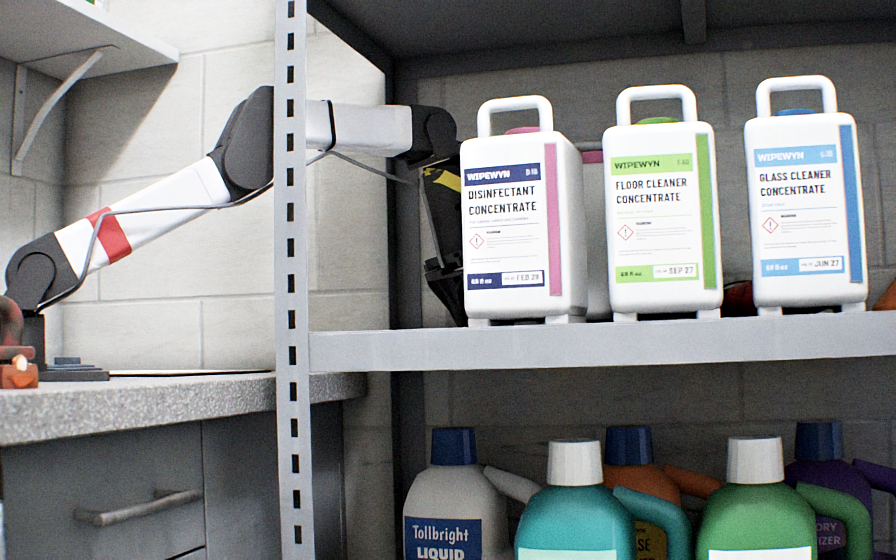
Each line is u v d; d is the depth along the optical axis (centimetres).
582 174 105.3
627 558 96.2
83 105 155.6
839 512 93.3
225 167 101.8
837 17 120.2
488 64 135.3
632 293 93.6
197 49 149.8
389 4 116.1
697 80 127.5
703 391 124.7
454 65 136.7
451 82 137.3
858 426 118.6
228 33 148.4
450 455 120.3
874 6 115.3
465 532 116.4
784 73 124.2
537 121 133.4
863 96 121.0
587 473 99.1
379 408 137.1
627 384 127.6
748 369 123.2
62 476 76.1
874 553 104.3
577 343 90.0
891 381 117.7
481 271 98.4
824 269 88.5
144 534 87.3
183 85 150.0
